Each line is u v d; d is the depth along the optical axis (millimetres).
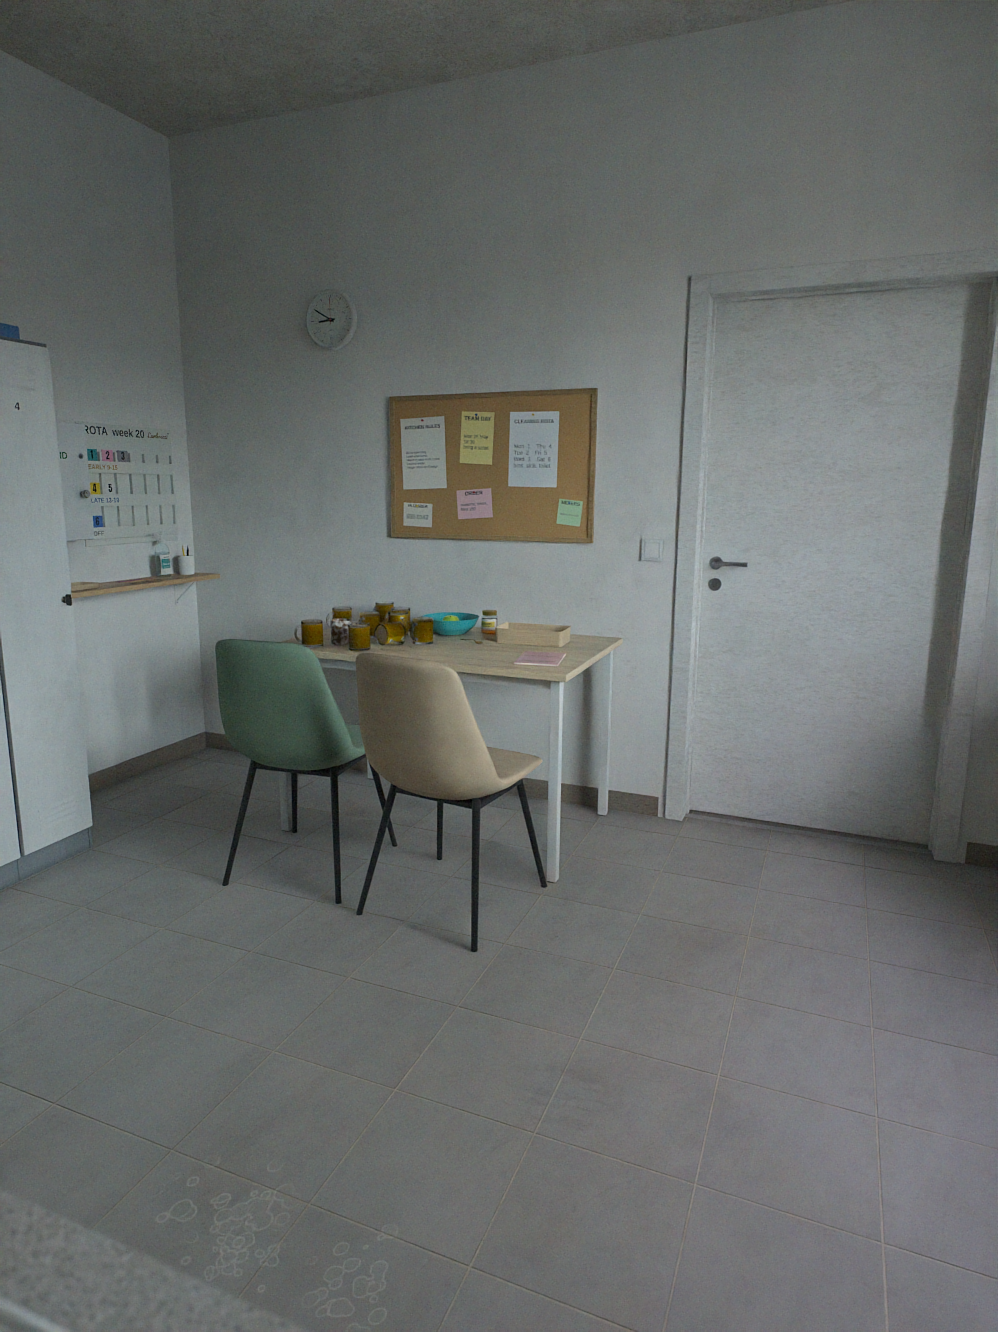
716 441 3213
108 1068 1938
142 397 3781
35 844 2878
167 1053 1991
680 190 3008
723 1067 1953
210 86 3314
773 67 2829
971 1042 2047
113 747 3786
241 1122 1775
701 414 3102
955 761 2975
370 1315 1362
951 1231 1523
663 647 3324
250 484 3955
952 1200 1590
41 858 2930
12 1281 457
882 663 3123
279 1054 1989
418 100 3321
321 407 3734
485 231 3309
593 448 3275
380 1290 1405
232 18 2833
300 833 3265
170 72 3204
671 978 2308
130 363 3703
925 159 2710
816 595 3170
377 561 3761
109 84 3302
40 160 3226
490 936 2520
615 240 3125
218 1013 2143
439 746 2353
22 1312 312
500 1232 1516
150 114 3565
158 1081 1897
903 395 2944
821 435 3067
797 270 2897
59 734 2933
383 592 3777
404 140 3372
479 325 3386
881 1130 1763
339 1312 1367
